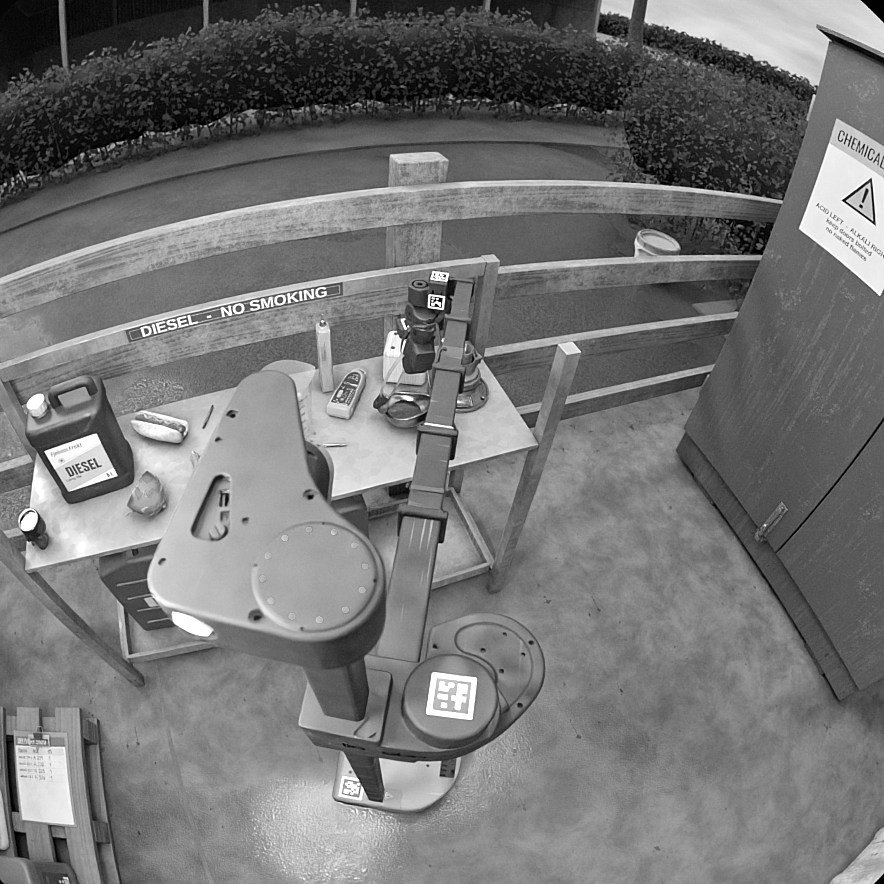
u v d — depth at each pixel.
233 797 1.271
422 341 1.076
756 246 3.126
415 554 0.614
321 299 1.294
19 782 1.009
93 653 1.495
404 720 0.467
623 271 1.589
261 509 0.306
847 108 0.983
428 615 1.750
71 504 1.028
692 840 1.227
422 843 1.244
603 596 1.835
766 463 1.756
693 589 1.864
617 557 1.947
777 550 1.764
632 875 1.164
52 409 0.900
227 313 1.117
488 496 2.095
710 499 2.141
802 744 1.418
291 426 0.350
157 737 1.353
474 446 1.236
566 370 1.093
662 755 1.440
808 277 1.380
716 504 2.097
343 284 1.184
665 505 2.125
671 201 1.433
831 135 1.086
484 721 0.432
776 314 1.556
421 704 0.439
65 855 0.989
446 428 0.741
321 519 0.305
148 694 1.443
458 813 1.315
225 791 1.279
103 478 1.025
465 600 1.797
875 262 1.115
